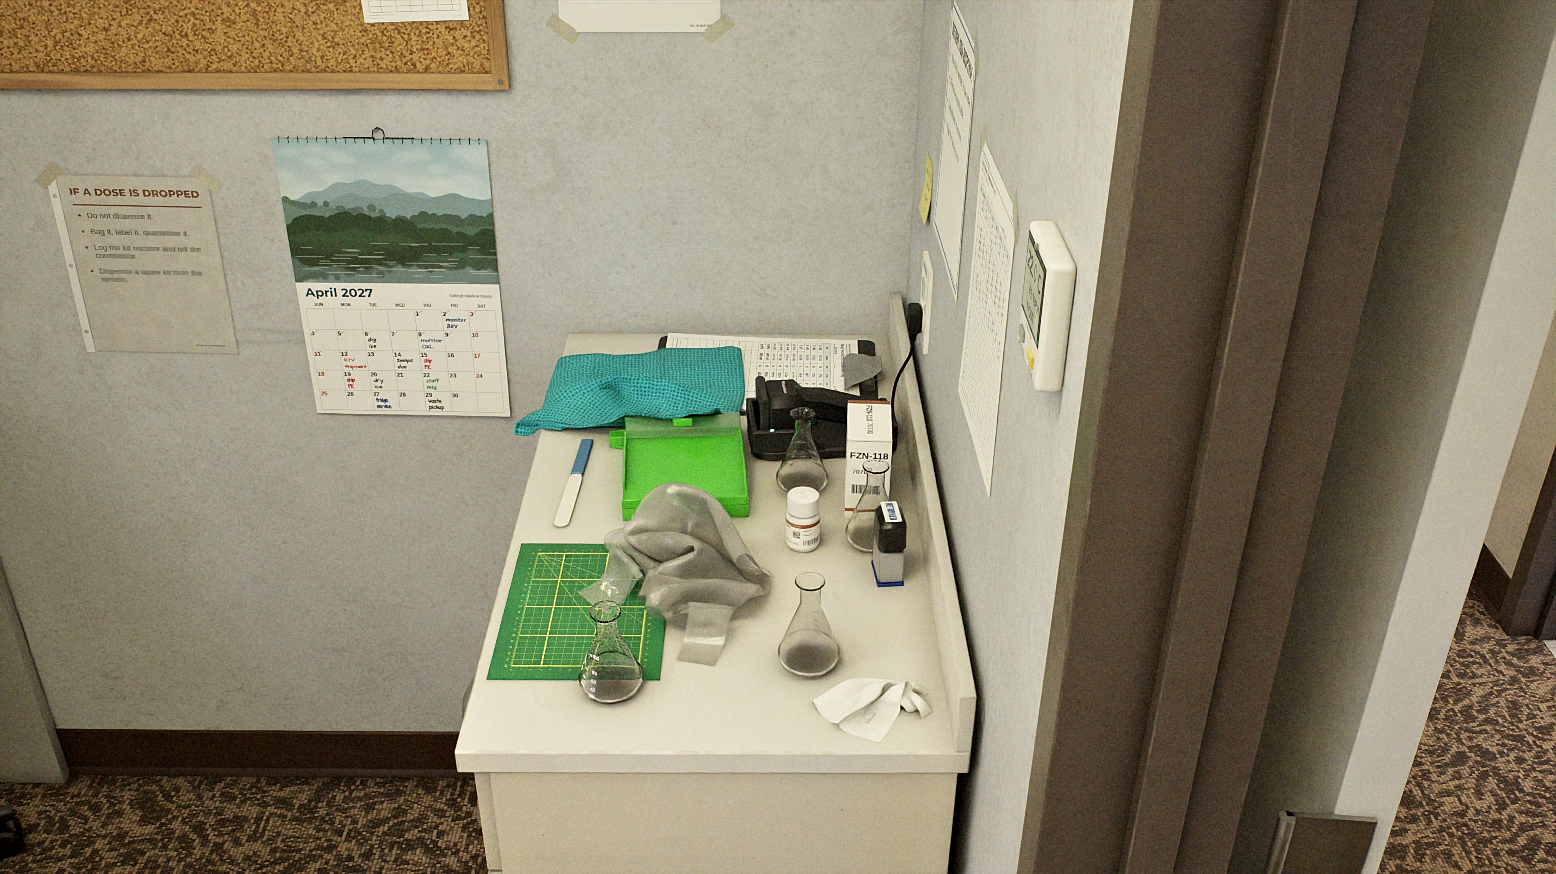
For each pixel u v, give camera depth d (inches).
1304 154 29.22
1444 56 34.84
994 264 51.07
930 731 54.65
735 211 80.47
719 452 70.90
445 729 99.89
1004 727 48.65
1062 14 39.57
